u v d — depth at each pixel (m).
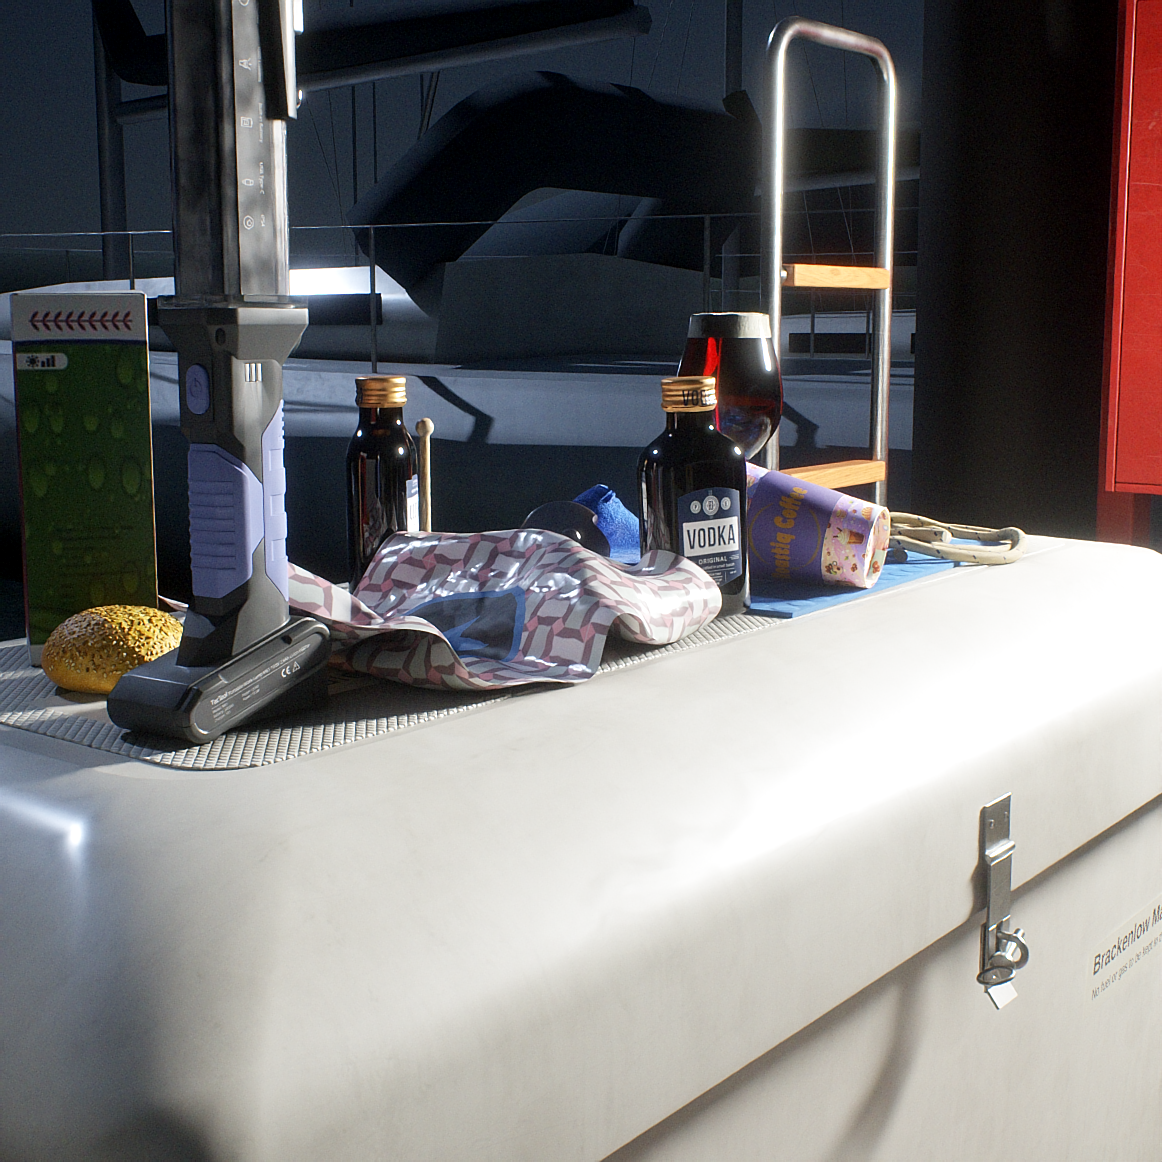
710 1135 0.730
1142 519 2.519
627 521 1.150
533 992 0.597
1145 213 2.297
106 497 0.834
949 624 0.996
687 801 0.723
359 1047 0.534
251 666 0.693
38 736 0.696
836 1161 0.835
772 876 0.725
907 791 0.832
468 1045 0.567
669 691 0.800
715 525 0.940
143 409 0.835
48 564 0.829
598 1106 0.627
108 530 0.837
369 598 0.960
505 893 0.619
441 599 0.922
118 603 0.844
